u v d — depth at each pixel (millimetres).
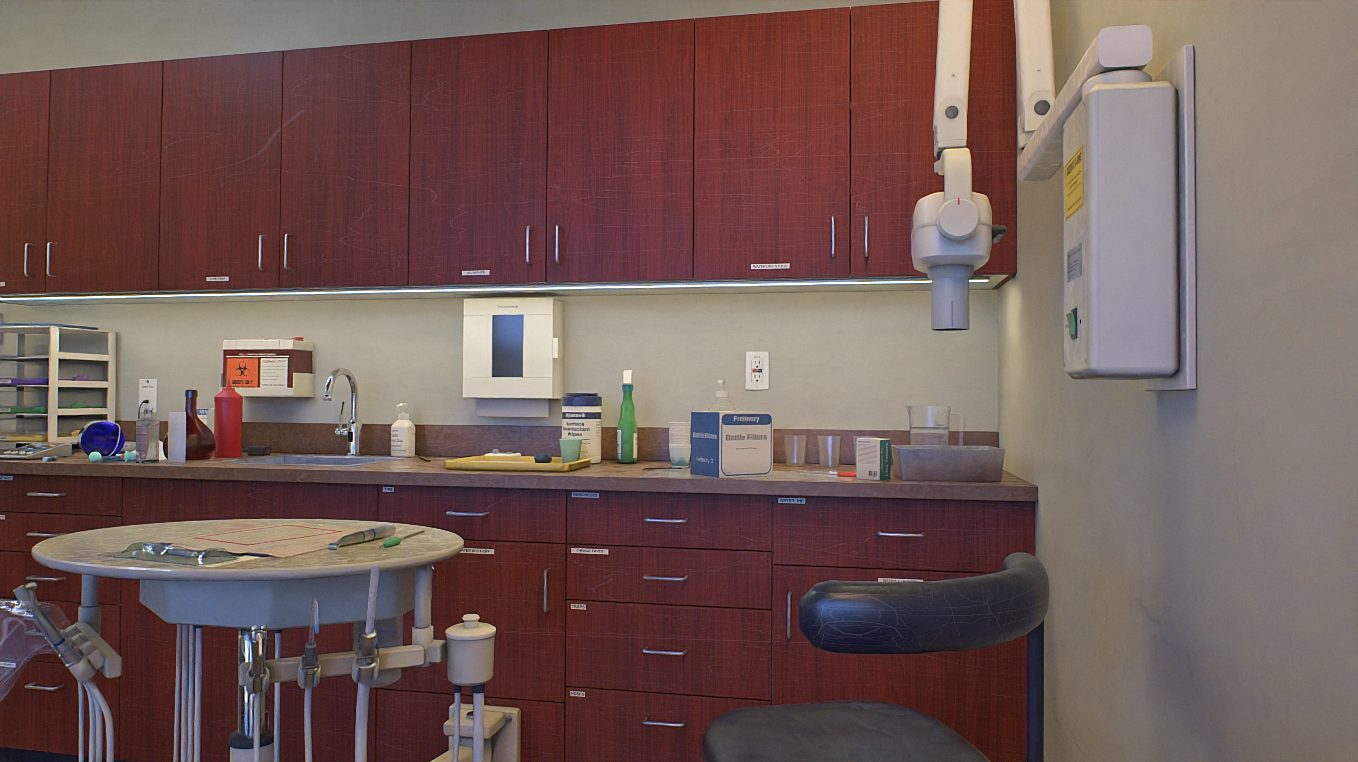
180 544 1490
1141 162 1075
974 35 2307
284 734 2376
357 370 2980
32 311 3232
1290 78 820
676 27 2457
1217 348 992
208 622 1472
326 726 2353
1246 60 915
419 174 2594
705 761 1284
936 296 1673
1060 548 1775
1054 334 1837
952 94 1669
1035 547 2030
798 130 2388
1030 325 2099
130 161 2781
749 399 2730
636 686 2197
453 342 2917
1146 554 1238
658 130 2461
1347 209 723
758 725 1331
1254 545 896
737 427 2191
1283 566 833
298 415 3019
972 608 1040
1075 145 1152
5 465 2526
